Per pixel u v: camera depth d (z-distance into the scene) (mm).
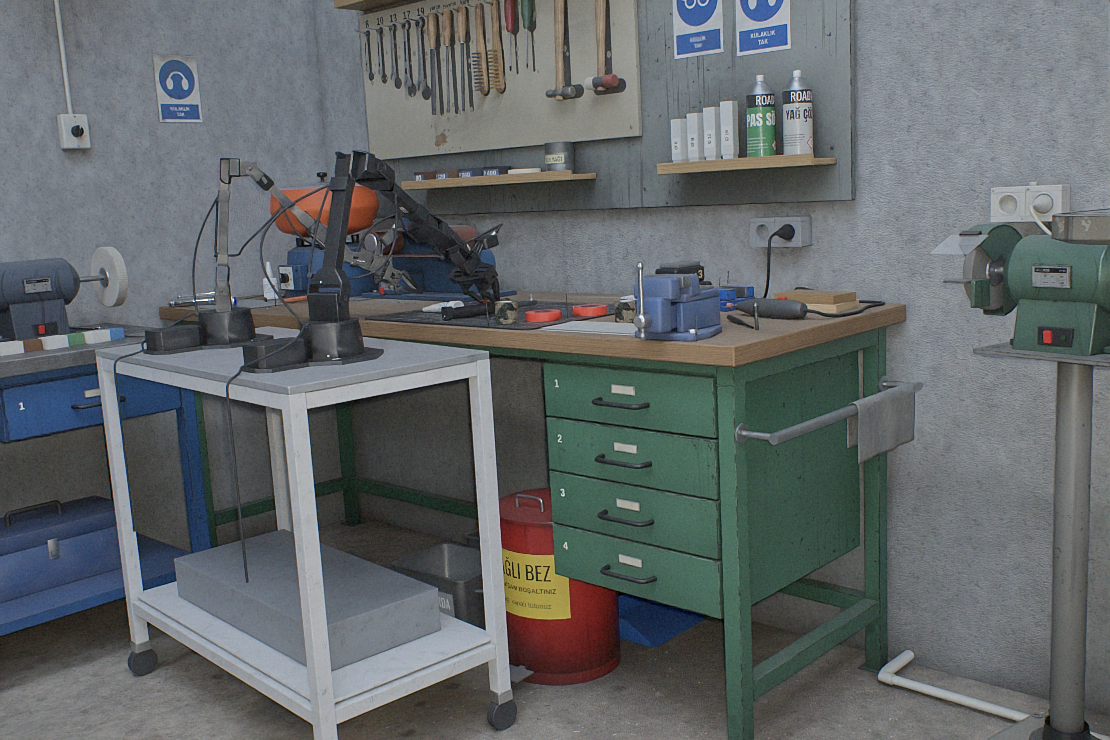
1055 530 2066
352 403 4108
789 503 2364
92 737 2539
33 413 2738
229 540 3812
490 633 2431
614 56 2947
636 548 2334
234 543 2874
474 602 2843
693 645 2860
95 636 3144
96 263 3254
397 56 3547
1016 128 2319
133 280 3493
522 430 3500
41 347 2813
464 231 3163
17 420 2711
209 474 3639
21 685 2842
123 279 3185
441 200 3536
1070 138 2249
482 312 2712
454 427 3727
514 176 3139
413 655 2358
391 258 3815
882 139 2525
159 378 2466
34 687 2826
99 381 2743
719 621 3005
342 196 2337
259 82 3765
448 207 3518
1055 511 2062
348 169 2337
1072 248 1922
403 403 3897
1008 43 2303
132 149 3459
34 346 2801
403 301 3263
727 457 2139
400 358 2301
